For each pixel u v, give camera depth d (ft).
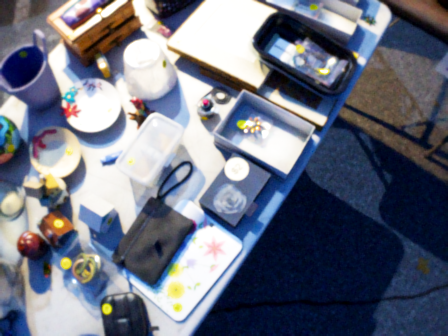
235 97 2.789
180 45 2.787
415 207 4.878
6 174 2.645
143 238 2.364
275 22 2.710
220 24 2.855
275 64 2.642
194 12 2.906
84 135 2.729
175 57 2.944
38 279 2.359
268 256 4.745
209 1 2.948
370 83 5.604
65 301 2.304
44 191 2.336
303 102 2.666
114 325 2.137
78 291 2.327
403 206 4.892
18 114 2.830
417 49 5.843
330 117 2.705
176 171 2.599
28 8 6.568
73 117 2.727
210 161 2.615
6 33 6.361
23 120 2.807
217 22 2.864
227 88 2.819
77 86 2.801
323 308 4.478
